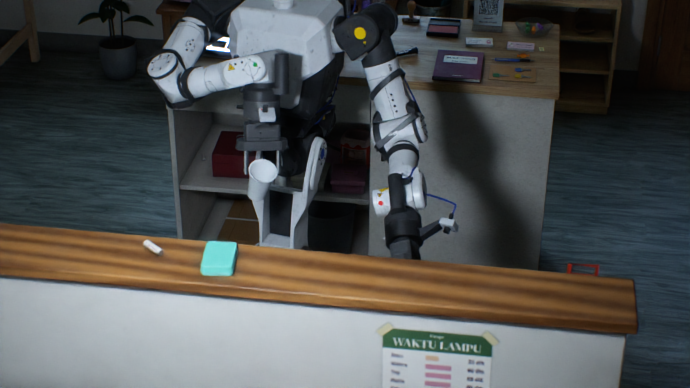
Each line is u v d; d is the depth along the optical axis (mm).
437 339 2278
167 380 2436
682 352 4035
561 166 5155
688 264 4499
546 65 3892
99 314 2378
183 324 2357
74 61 6093
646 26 5647
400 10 5811
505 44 4040
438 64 3862
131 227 4712
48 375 2480
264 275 2307
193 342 2376
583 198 4920
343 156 4231
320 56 2981
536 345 2251
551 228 4716
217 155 4172
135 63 5915
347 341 2315
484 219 4014
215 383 2420
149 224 4732
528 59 3911
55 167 5131
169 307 2342
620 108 5647
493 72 3834
